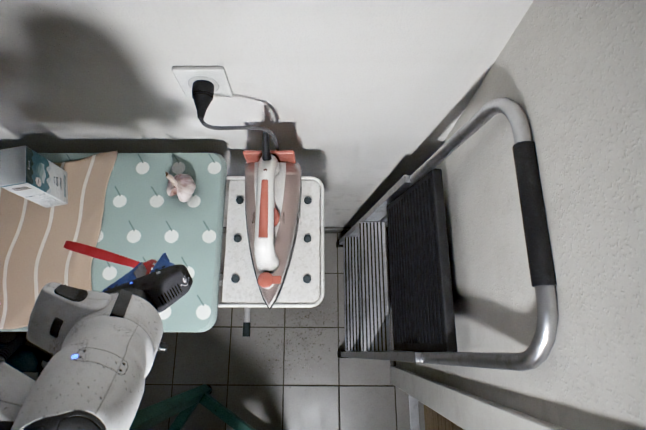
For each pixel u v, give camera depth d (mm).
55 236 866
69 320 441
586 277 453
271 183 760
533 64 565
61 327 444
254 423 1566
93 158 914
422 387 1103
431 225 860
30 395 344
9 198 890
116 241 862
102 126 907
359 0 566
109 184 897
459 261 862
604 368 424
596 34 437
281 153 811
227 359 1630
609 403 417
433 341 823
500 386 667
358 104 817
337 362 1623
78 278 840
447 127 905
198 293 831
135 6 577
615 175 409
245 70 715
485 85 728
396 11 584
